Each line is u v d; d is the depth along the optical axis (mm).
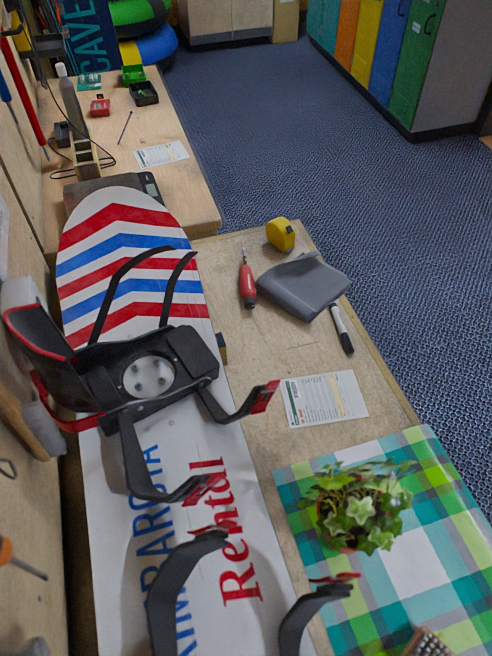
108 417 715
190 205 1227
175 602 595
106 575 627
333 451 815
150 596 570
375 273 2336
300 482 781
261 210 2665
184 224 1178
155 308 926
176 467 720
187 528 664
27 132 1269
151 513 677
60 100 1606
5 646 461
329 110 3394
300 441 828
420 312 2169
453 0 2462
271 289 1016
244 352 951
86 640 647
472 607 664
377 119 3292
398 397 882
